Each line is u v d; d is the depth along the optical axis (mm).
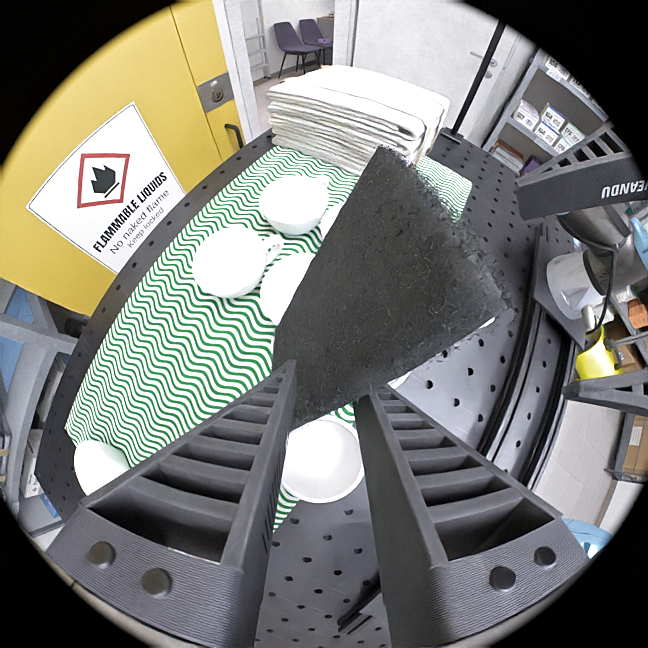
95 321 314
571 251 376
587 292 233
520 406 260
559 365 295
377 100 265
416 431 55
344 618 192
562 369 287
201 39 189
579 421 1054
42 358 299
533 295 298
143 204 383
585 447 995
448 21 403
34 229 186
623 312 752
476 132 1028
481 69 236
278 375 86
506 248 361
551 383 296
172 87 241
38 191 159
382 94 277
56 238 238
